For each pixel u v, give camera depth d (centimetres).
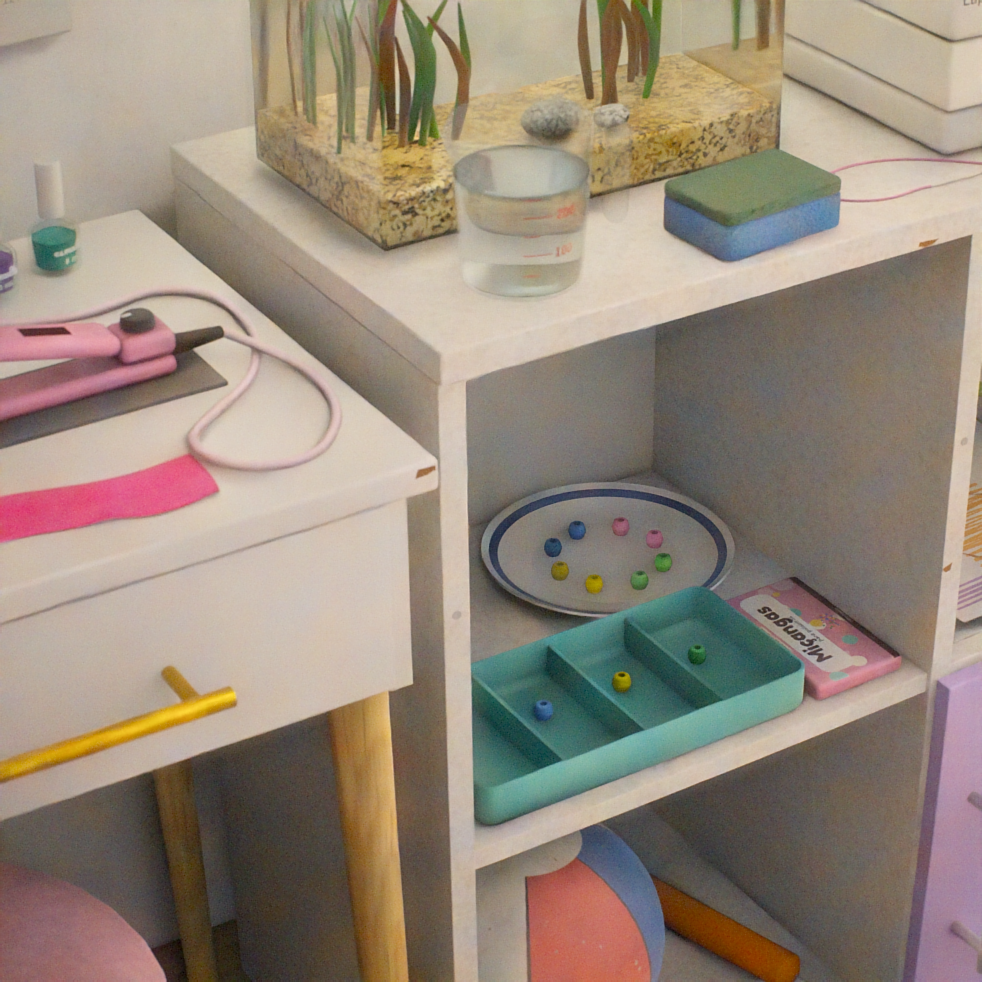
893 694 174.6
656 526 192.1
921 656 175.8
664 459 199.1
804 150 164.5
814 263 151.5
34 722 129.7
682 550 189.2
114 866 191.6
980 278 160.8
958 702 175.8
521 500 193.1
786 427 183.0
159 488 133.3
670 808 213.6
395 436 138.7
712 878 208.3
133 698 132.7
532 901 176.7
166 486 133.5
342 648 139.3
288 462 135.2
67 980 138.3
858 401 174.4
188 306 152.9
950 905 186.4
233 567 132.7
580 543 190.2
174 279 156.2
